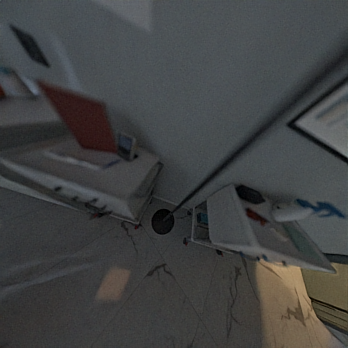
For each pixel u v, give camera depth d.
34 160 0.294
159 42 0.262
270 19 0.204
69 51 0.319
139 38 0.264
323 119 0.293
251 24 0.213
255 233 0.392
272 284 1.015
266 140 0.392
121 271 0.674
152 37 0.258
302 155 0.406
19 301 0.477
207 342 0.606
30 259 0.570
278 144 0.394
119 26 0.256
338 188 0.491
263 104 0.310
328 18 0.191
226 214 0.539
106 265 0.667
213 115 0.367
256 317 0.780
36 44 0.321
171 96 0.351
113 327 0.523
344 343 0.880
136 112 0.426
